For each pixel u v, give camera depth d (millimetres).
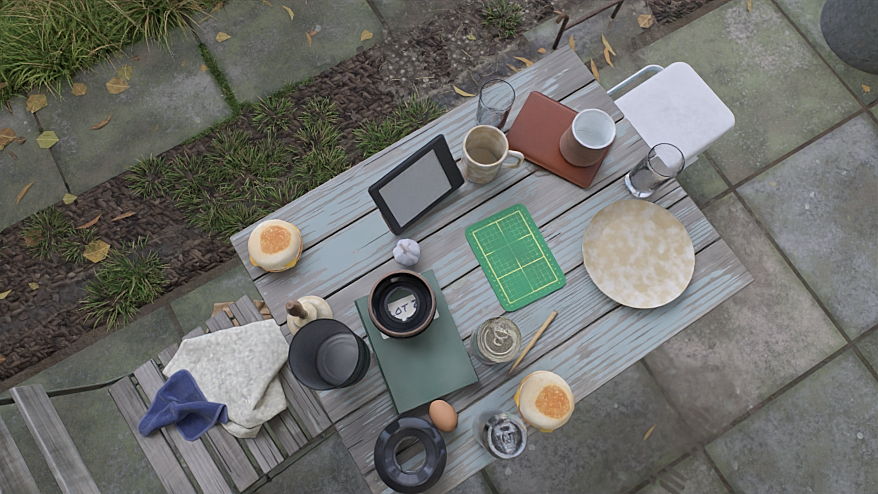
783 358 1640
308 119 1822
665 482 1548
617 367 938
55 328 1638
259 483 1534
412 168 928
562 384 887
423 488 851
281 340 1173
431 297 912
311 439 1568
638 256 985
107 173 1763
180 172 1758
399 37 1903
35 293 1664
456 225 999
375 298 939
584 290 972
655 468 1557
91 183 1754
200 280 1680
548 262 981
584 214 1008
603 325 956
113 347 1623
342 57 1881
